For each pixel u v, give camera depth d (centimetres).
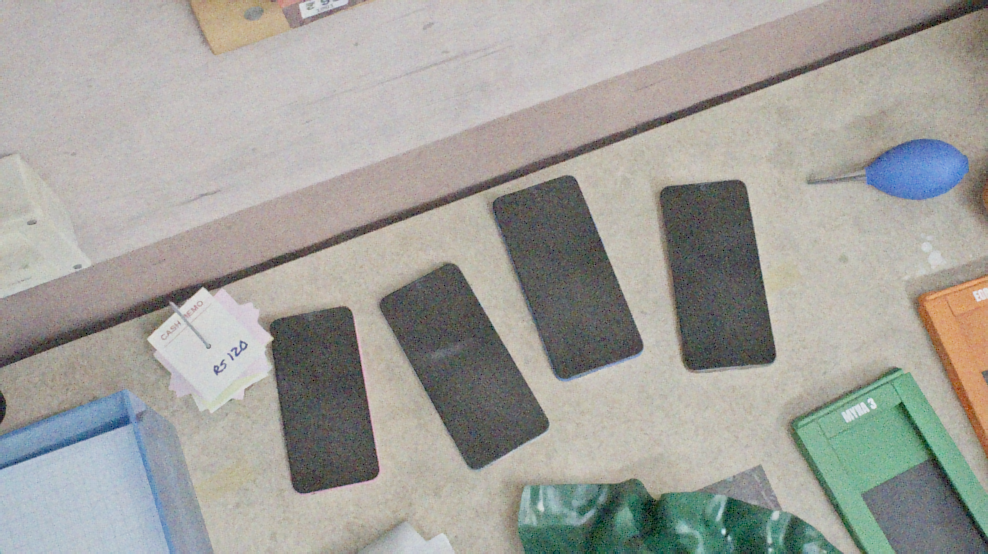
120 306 97.5
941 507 91.3
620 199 100.6
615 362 95.0
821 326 96.7
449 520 91.9
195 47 67.8
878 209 100.0
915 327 96.6
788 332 96.6
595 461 93.3
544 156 102.5
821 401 94.7
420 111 85.8
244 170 83.9
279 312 97.6
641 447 93.6
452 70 82.0
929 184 96.5
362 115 83.0
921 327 96.6
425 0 72.5
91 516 84.8
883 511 91.2
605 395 95.0
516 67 85.2
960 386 94.5
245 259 98.4
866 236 99.2
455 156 95.4
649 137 102.4
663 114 104.0
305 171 87.7
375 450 92.8
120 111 71.0
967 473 90.9
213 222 89.7
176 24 65.2
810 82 104.0
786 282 98.0
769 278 98.1
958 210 99.9
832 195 100.5
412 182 96.9
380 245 99.4
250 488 92.8
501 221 98.9
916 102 103.3
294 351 95.4
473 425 93.3
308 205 93.3
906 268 98.3
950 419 94.1
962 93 103.5
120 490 85.4
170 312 97.7
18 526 84.7
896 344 96.1
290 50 71.9
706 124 102.8
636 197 100.6
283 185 88.4
